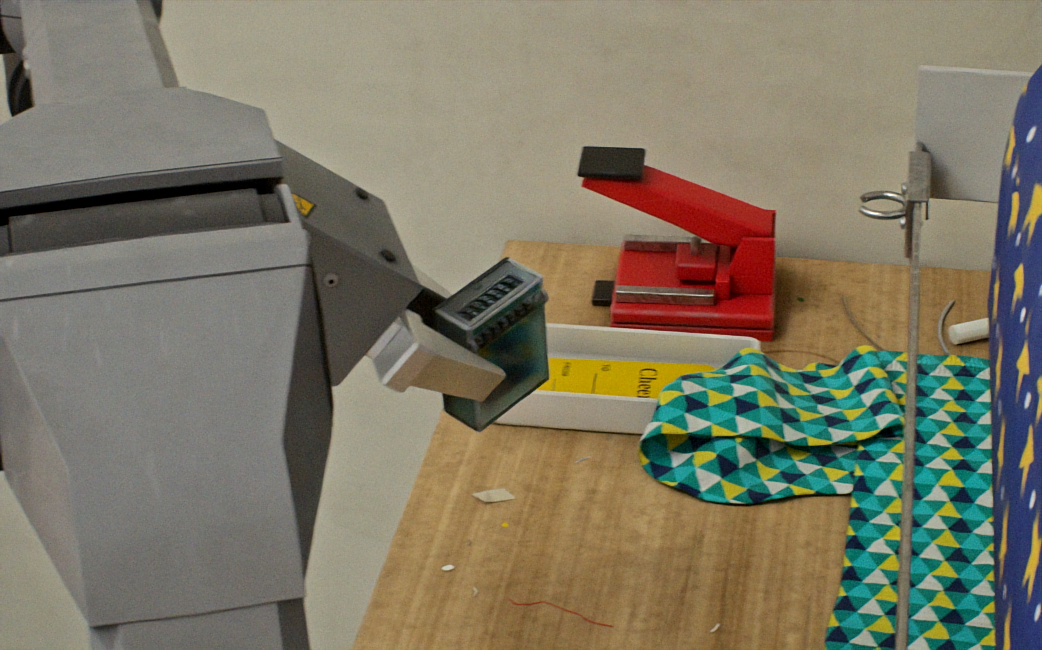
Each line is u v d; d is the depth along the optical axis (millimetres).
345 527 1541
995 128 1058
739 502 1136
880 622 1044
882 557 1089
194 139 610
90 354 542
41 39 698
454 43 1367
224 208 580
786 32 1331
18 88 883
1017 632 701
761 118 1359
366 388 1488
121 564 518
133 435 532
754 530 1117
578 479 1159
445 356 935
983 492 1134
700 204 1283
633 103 1367
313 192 914
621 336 1251
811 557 1096
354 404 1495
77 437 530
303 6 1371
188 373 542
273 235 569
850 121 1350
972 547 1096
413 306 984
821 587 1074
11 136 613
